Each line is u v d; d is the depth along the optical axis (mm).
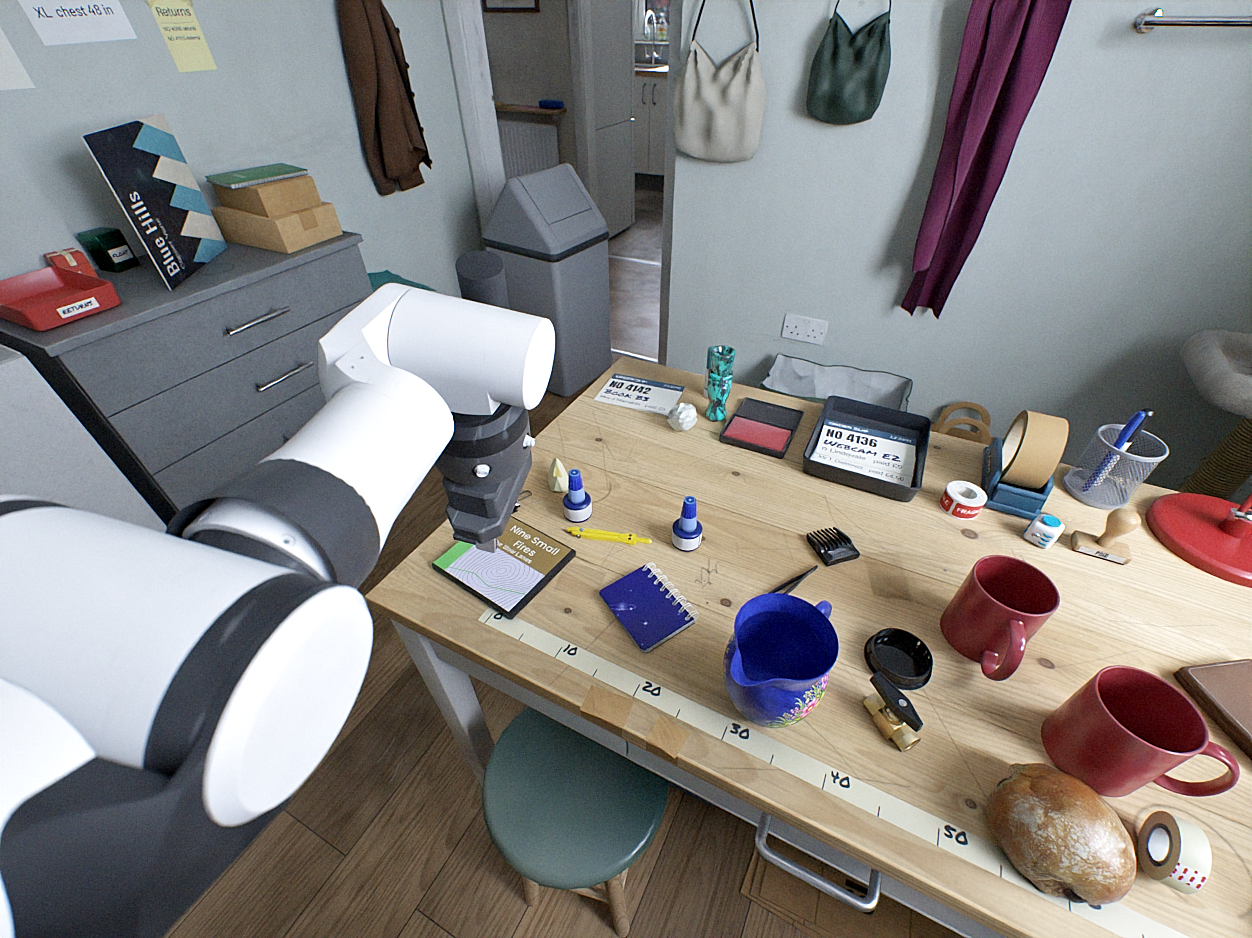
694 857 1101
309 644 172
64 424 1131
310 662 175
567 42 3019
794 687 473
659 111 4583
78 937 131
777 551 732
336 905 1044
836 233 1676
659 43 4770
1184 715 476
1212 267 1342
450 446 418
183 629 158
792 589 680
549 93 3228
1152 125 1246
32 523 176
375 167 1944
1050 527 718
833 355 1911
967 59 1278
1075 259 1452
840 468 809
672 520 777
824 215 1661
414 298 363
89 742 149
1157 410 1572
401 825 1145
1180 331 1443
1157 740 500
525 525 753
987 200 1402
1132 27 1175
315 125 1780
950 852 471
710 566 713
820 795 506
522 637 632
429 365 363
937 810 496
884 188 1551
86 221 1363
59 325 1136
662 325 2426
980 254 1541
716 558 723
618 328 2909
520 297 2177
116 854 133
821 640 522
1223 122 1196
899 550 732
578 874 707
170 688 150
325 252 1521
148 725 148
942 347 1733
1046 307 1545
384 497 272
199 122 1506
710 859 1099
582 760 818
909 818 491
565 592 681
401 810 1167
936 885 454
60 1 1217
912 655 610
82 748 143
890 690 533
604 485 834
